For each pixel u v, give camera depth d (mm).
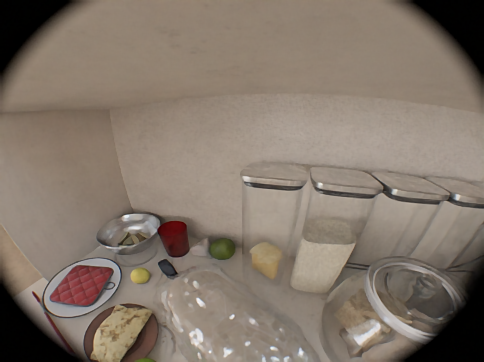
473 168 249
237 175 426
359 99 285
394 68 123
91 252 449
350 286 355
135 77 179
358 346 197
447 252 329
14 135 247
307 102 317
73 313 242
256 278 402
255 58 141
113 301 304
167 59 134
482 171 242
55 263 340
